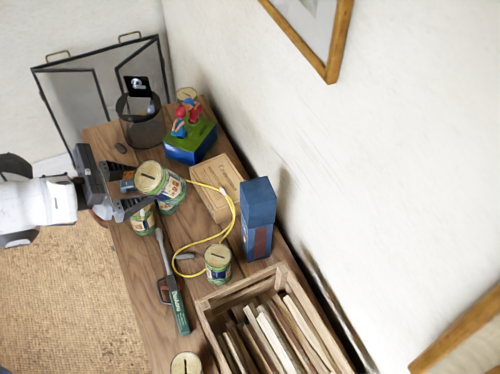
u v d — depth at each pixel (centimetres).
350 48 65.7
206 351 105.2
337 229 92.0
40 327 188.1
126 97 137.4
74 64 189.6
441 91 50.9
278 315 103.0
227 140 145.2
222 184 126.5
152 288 114.7
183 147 132.8
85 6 172.2
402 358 82.7
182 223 126.4
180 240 123.1
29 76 184.7
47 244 212.4
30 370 177.3
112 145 143.8
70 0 167.9
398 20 53.7
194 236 123.9
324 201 93.6
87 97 205.3
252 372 97.0
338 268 98.3
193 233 124.5
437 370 64.0
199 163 131.0
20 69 180.5
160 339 106.8
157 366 103.0
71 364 179.1
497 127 44.9
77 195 79.3
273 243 122.7
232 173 128.9
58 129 200.4
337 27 63.1
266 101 106.5
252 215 100.3
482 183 49.5
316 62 72.9
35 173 223.9
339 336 112.2
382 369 93.2
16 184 74.6
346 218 86.3
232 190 125.3
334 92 74.6
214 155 141.4
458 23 45.1
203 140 134.9
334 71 69.8
